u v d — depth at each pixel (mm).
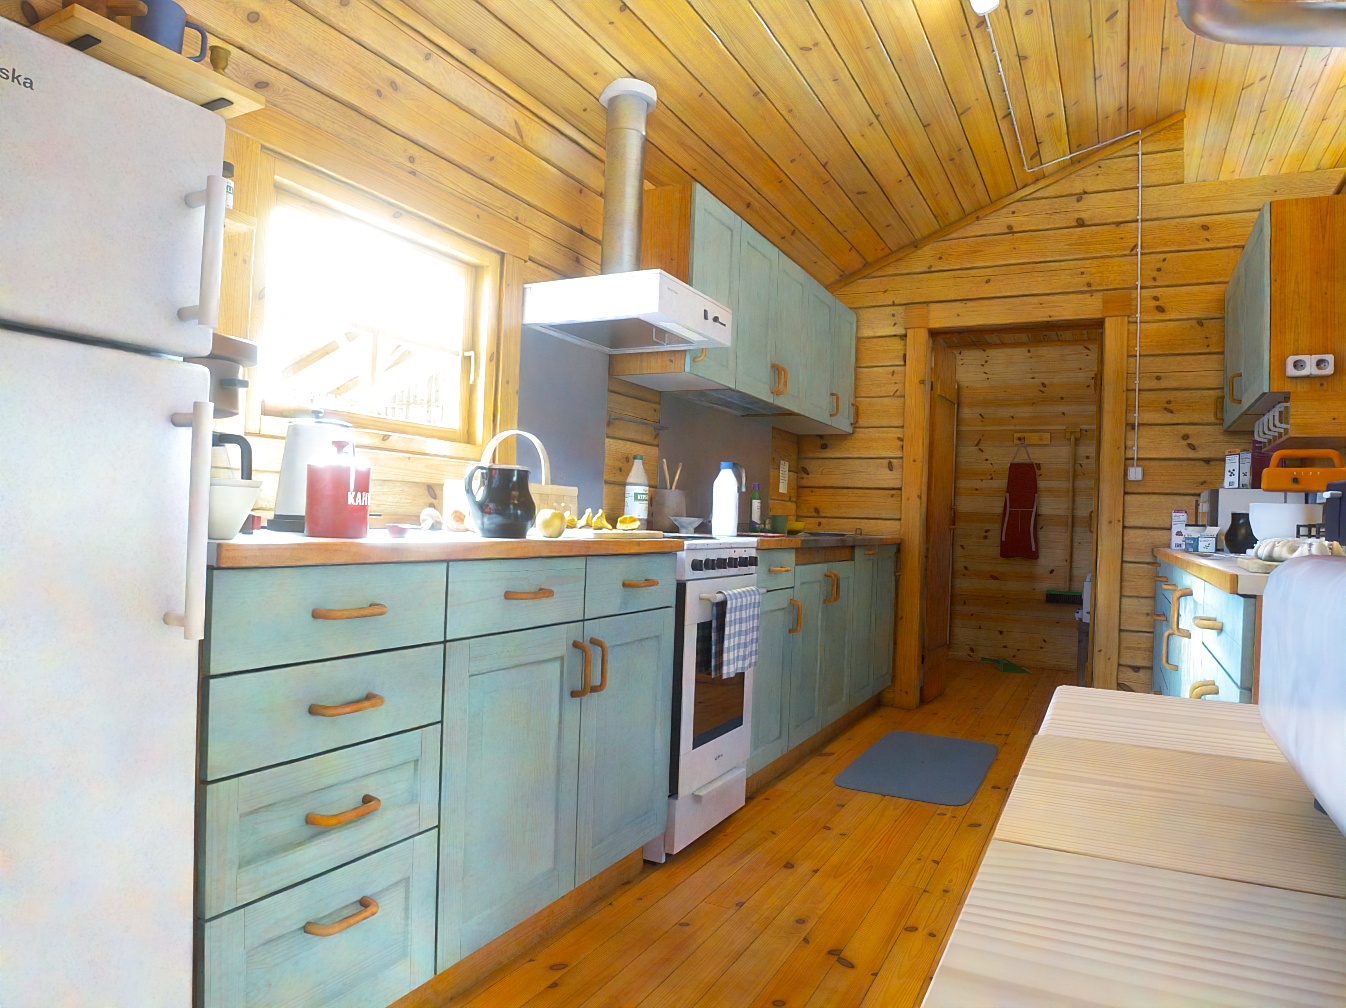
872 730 3995
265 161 1794
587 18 2352
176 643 1030
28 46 857
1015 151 3891
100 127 928
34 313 877
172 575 1024
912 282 4562
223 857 1125
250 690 1159
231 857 1136
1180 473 3959
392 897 1407
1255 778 257
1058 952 147
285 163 1838
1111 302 4090
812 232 4070
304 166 1881
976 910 163
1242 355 3291
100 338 954
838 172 3599
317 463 1409
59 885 910
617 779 2041
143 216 977
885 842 2570
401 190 2115
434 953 1492
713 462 3826
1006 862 187
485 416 2459
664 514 3197
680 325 2519
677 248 2925
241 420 1749
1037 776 255
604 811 1992
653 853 2319
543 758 1773
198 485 991
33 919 885
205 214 996
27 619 880
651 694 2179
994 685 5255
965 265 4437
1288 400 2861
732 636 2391
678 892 2175
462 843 1553
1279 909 164
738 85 2841
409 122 2157
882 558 4289
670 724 2275
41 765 894
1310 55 3809
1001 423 6139
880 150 3527
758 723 2845
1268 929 156
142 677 993
